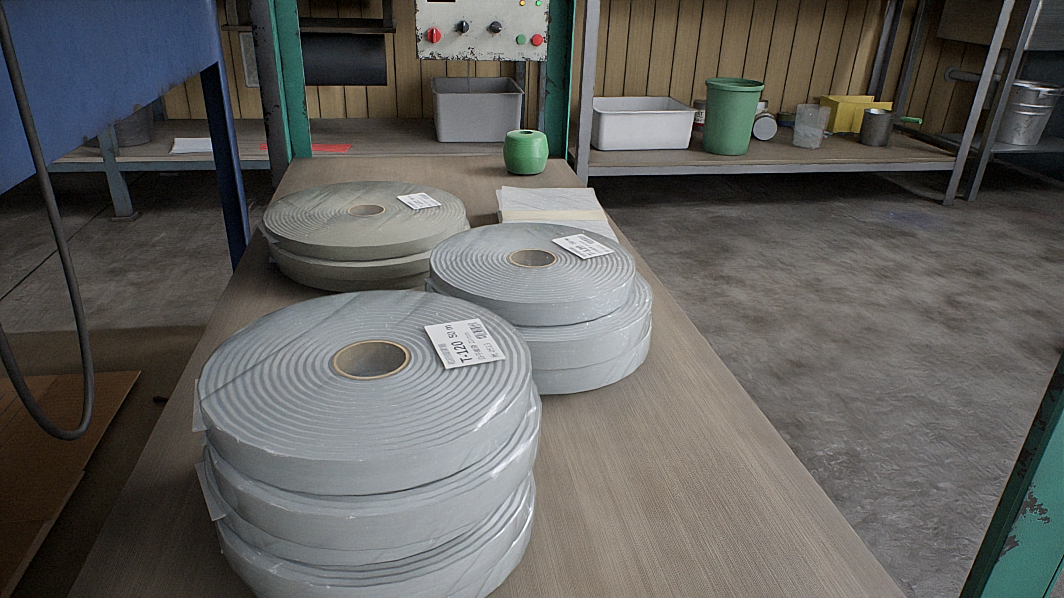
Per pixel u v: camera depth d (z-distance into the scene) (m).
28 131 0.453
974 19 2.668
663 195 2.676
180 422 0.504
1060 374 0.287
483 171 1.101
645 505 0.441
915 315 1.820
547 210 0.846
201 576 0.382
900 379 1.537
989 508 1.178
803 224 2.426
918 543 1.102
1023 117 2.712
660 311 0.684
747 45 2.943
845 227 2.411
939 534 1.121
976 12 2.658
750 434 0.510
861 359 1.610
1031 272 2.100
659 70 2.929
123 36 0.716
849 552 0.411
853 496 1.195
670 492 0.453
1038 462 0.262
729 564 0.400
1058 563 0.291
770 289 1.938
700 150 2.579
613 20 2.813
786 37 2.950
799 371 1.555
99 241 2.110
